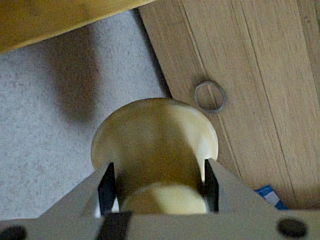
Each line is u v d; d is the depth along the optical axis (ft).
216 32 0.773
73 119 0.727
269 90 0.772
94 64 0.793
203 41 0.805
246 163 0.925
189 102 0.929
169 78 0.926
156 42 0.888
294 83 0.730
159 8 0.828
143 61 0.947
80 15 0.489
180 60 0.873
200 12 0.771
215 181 0.428
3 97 0.604
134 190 0.466
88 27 0.789
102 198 0.429
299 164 0.829
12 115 0.615
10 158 0.604
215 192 0.422
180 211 0.461
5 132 0.601
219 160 0.978
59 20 0.458
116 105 0.840
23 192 0.618
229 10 0.729
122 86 0.865
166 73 0.923
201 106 0.912
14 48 0.403
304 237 0.203
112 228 0.217
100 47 0.815
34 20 0.426
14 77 0.625
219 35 0.773
